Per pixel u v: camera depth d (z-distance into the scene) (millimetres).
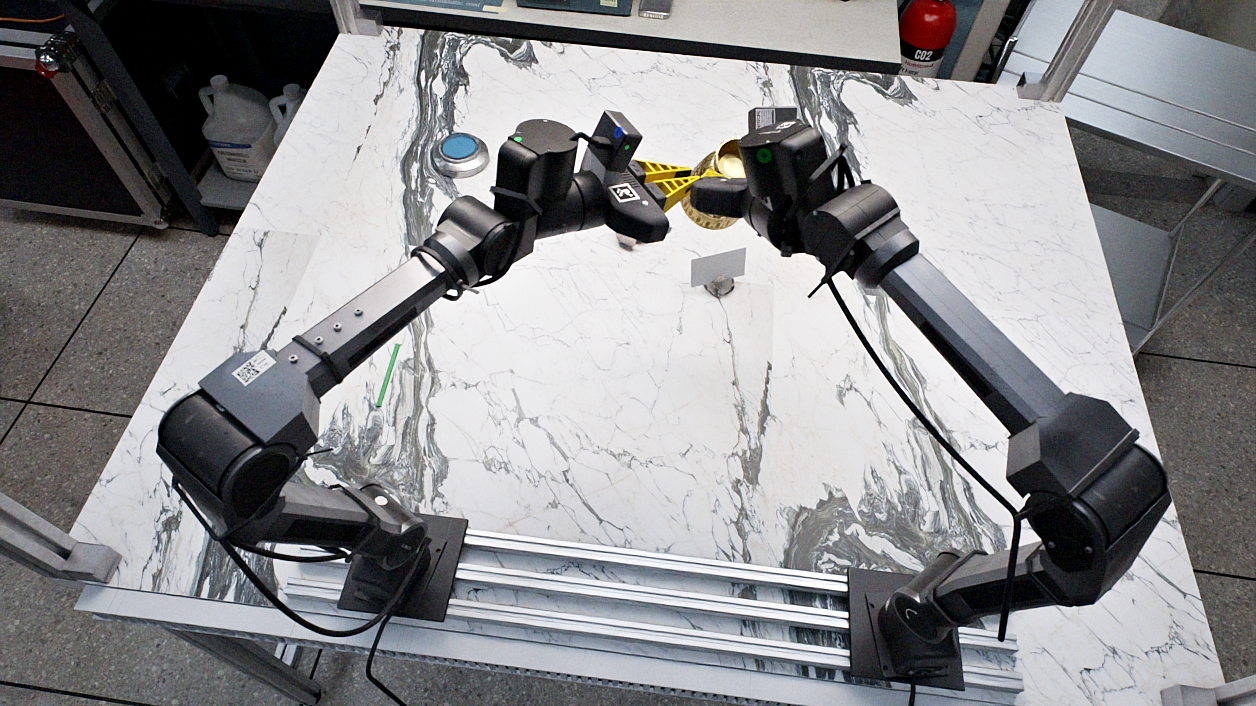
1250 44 2532
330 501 733
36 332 2243
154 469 1041
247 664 1383
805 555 997
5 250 2406
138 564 970
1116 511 546
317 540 717
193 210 2357
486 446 1071
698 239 1289
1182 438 2143
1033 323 1210
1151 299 2177
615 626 925
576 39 1635
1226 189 2594
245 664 1376
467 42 1563
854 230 611
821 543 1006
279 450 577
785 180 659
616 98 1480
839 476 1059
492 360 1148
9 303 2297
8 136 2130
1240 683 850
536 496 1032
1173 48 1887
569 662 921
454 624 939
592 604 956
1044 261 1281
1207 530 1998
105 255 2405
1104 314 1223
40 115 2045
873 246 611
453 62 1527
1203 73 1836
